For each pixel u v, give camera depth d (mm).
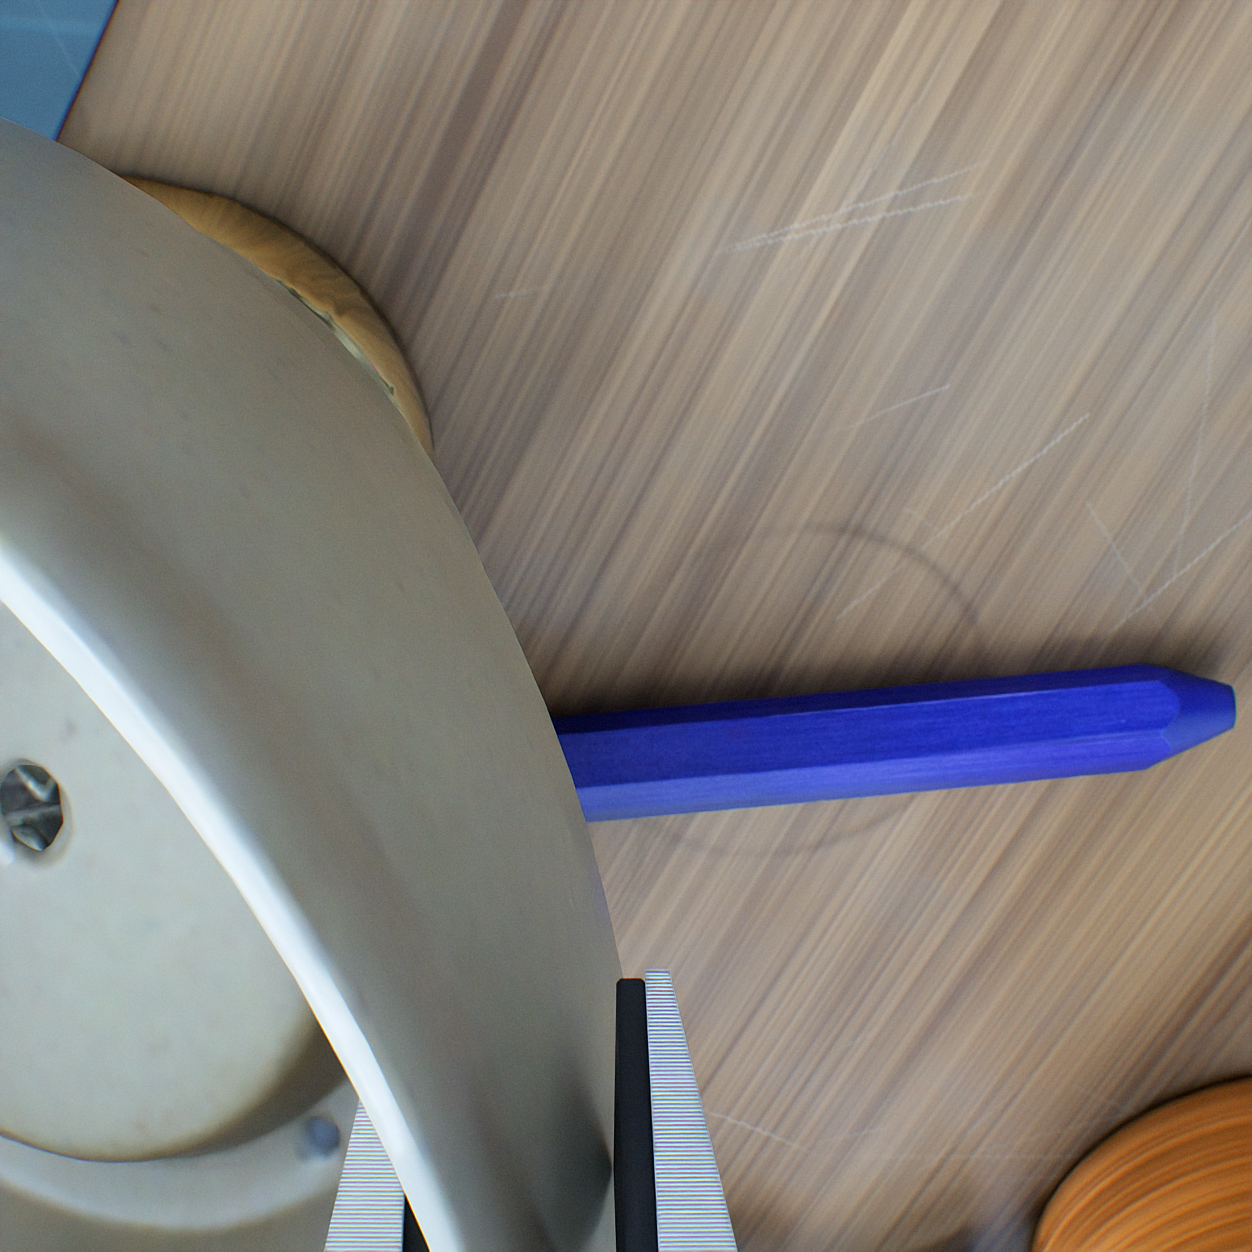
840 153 401
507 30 383
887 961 510
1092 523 449
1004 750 461
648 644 456
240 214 394
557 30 384
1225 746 484
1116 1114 546
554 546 442
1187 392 434
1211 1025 532
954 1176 553
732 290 414
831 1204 554
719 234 408
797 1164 545
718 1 383
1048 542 451
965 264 415
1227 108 402
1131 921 510
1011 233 412
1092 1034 530
